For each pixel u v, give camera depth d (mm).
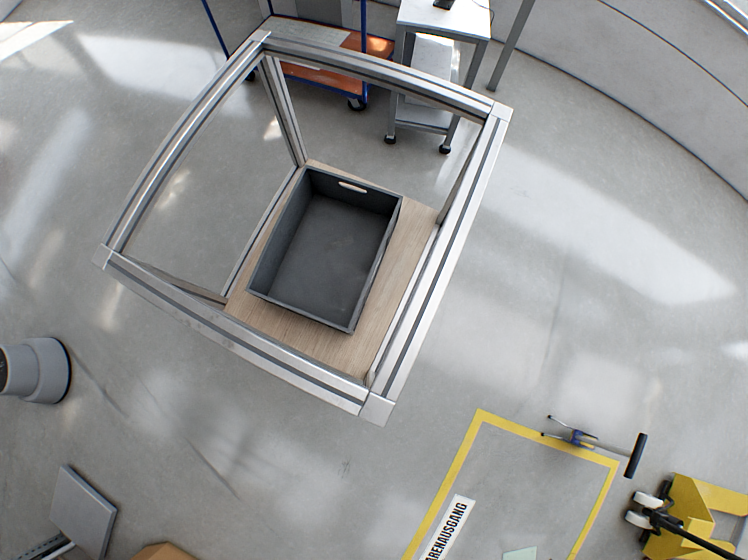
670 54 1379
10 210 1742
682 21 1144
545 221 1730
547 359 1568
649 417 1489
